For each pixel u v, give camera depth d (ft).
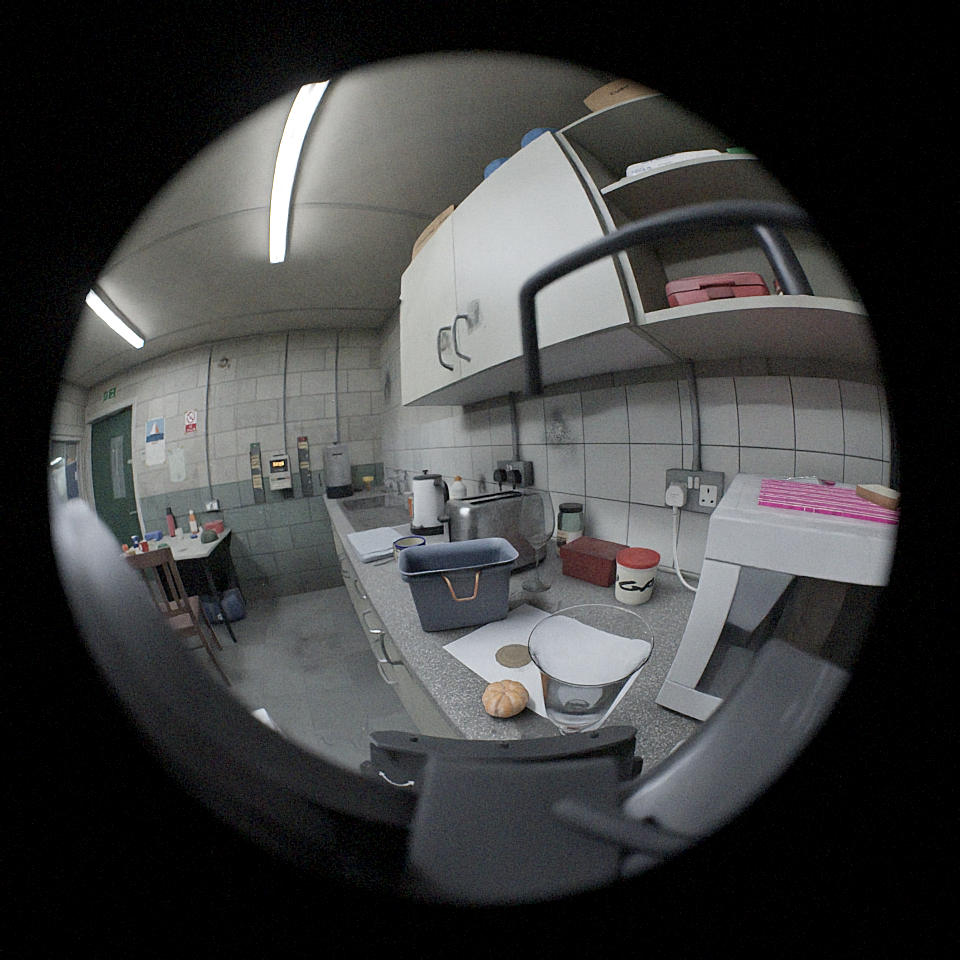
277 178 1.183
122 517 3.382
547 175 1.123
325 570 7.783
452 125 1.210
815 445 0.745
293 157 0.951
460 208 2.064
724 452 1.451
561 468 2.884
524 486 3.178
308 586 7.467
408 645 1.455
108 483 2.865
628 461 2.210
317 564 7.636
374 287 5.455
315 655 4.632
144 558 1.940
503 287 1.822
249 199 1.363
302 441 7.211
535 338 0.185
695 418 1.562
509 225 1.598
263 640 4.683
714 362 1.402
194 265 1.909
